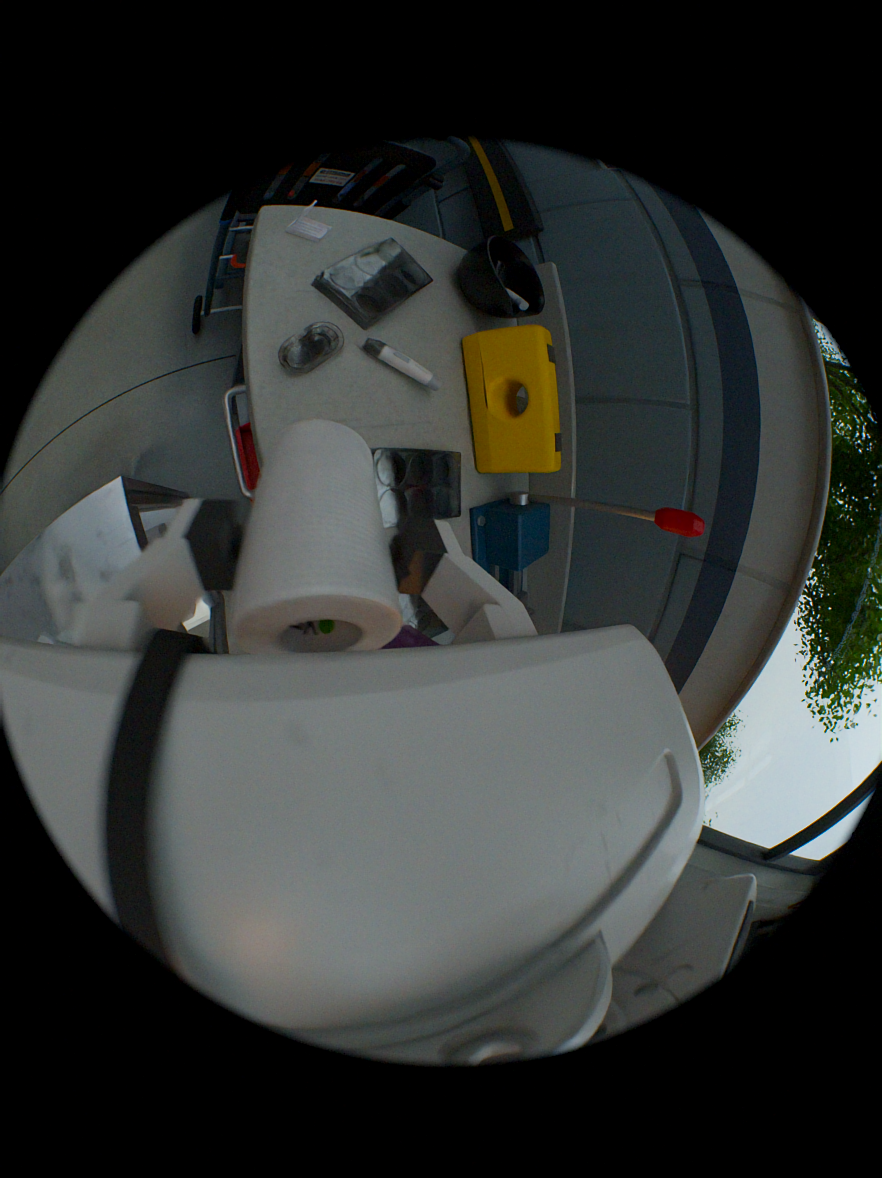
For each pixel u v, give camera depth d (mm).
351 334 174
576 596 524
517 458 313
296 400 174
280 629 52
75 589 109
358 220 81
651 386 247
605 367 278
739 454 198
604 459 364
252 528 53
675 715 57
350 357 187
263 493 57
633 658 63
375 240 114
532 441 293
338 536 54
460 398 296
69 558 94
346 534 55
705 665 353
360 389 210
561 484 421
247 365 130
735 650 298
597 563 459
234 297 335
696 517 224
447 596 74
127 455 359
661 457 294
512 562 386
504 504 404
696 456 253
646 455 311
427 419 277
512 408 311
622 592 443
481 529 391
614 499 384
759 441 162
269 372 145
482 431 312
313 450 64
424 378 227
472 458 348
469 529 391
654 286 132
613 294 185
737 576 268
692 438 245
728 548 267
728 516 250
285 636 63
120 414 270
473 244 231
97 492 111
